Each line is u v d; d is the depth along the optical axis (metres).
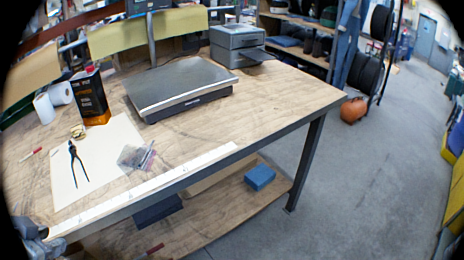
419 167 1.733
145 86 0.707
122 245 0.972
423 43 5.745
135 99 0.638
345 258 1.139
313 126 0.989
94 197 0.440
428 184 1.546
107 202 0.434
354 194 1.538
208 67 0.826
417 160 1.814
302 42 2.640
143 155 0.560
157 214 1.092
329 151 1.919
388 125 2.293
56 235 0.335
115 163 0.531
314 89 0.879
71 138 0.605
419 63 5.616
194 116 0.703
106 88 0.887
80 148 0.569
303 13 2.565
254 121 0.688
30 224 0.170
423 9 4.830
